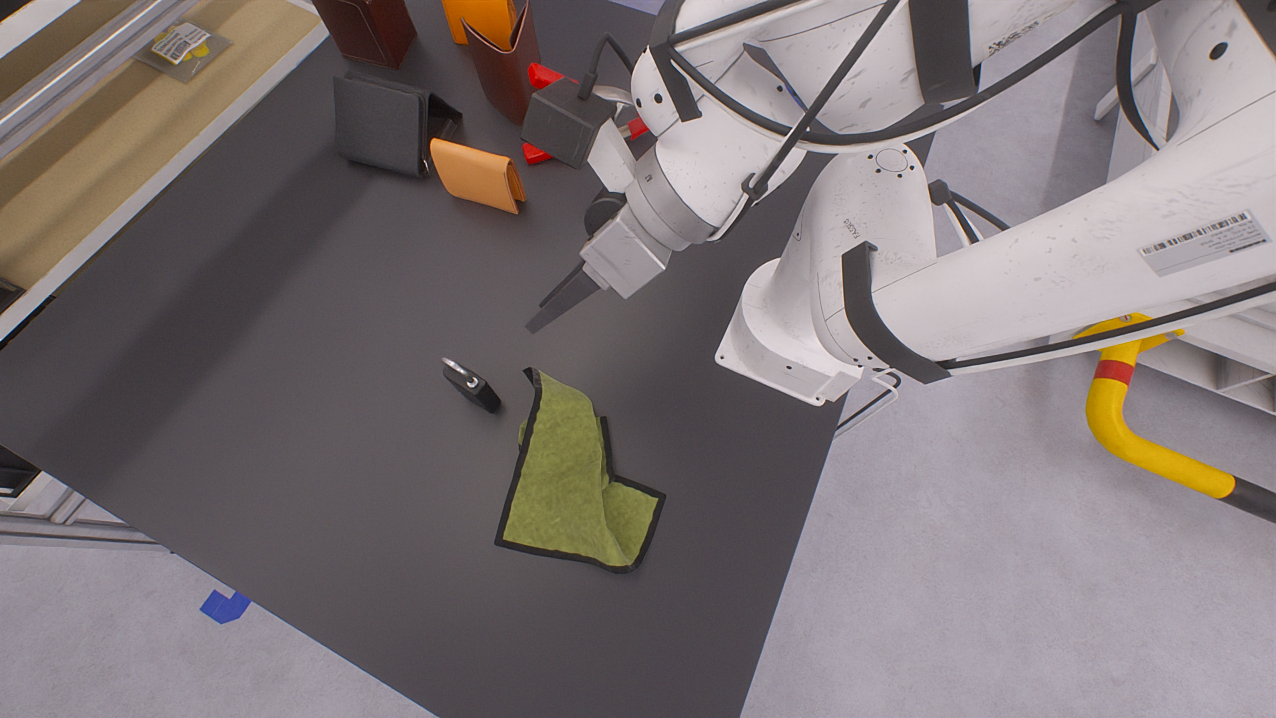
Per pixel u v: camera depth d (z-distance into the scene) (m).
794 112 0.320
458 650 0.485
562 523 0.519
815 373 0.518
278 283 0.642
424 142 0.684
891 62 0.248
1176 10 0.220
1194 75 0.208
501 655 0.483
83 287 0.641
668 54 0.288
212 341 0.611
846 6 0.240
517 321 0.620
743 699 0.469
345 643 0.488
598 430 0.561
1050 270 0.230
